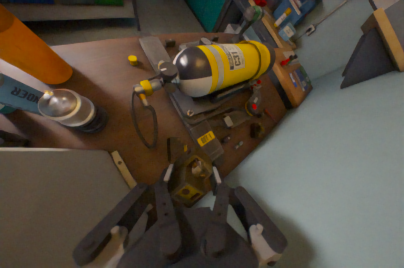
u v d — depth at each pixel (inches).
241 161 18.37
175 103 14.14
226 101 18.15
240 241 2.30
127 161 11.65
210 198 13.43
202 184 5.47
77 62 11.10
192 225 2.58
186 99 15.04
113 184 8.37
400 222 3.60
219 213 2.83
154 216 11.55
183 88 11.56
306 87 32.60
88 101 8.80
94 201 5.61
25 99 6.24
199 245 2.15
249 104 18.36
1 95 5.19
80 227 4.11
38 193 3.38
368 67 16.44
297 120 20.04
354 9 32.11
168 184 4.31
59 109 6.66
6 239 2.25
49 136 8.97
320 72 48.65
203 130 15.46
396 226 3.58
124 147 11.80
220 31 68.57
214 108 16.86
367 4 29.66
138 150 12.40
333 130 11.25
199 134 15.10
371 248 3.52
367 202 4.72
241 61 12.60
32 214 2.95
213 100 15.88
